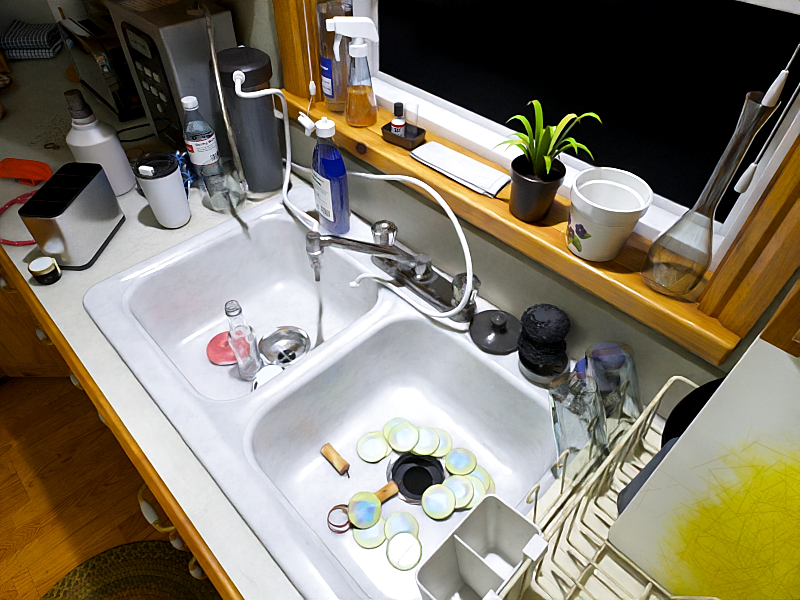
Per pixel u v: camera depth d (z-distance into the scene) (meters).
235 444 0.746
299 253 1.171
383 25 1.016
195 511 0.691
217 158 1.155
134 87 1.386
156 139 1.367
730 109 0.658
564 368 0.833
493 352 0.869
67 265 1.003
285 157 1.259
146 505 0.825
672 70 0.684
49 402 1.859
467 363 0.898
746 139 0.662
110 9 1.153
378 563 0.808
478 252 0.918
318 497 0.880
